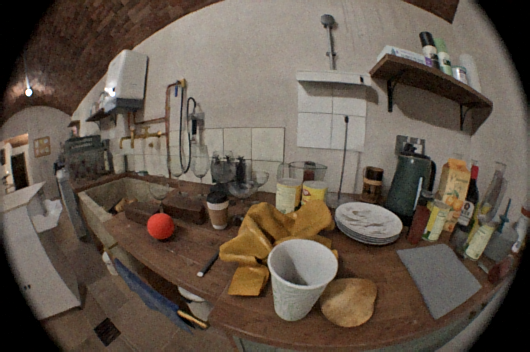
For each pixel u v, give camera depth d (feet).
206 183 2.804
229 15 1.970
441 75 0.855
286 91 2.087
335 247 1.041
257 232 0.888
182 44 2.340
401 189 1.230
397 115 1.689
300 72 1.767
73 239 3.072
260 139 2.340
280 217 1.274
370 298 0.435
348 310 0.424
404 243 0.925
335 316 0.440
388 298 0.517
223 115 2.436
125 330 1.343
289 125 2.190
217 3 1.939
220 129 2.485
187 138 2.717
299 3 1.627
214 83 2.353
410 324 0.301
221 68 2.260
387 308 0.459
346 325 0.401
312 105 2.014
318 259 0.600
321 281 0.555
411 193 1.134
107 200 2.712
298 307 0.456
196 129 2.464
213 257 1.053
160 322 1.963
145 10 1.722
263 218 1.108
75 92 3.891
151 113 2.912
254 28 1.946
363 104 1.802
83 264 2.377
